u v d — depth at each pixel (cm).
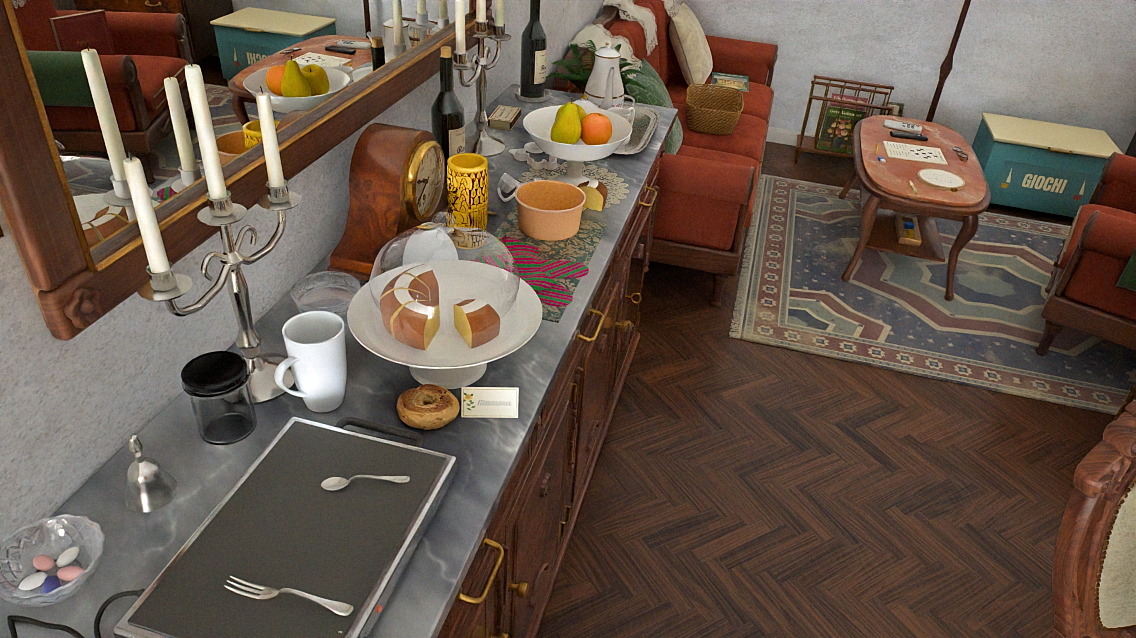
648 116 228.7
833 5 422.3
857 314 319.5
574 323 141.6
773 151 458.2
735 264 301.3
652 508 228.5
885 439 259.3
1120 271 271.1
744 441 254.3
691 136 352.2
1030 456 256.9
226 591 86.7
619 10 340.1
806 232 375.8
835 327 310.7
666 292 324.9
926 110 438.8
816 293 330.8
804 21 430.4
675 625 197.2
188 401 118.3
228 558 90.3
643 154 206.9
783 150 460.5
